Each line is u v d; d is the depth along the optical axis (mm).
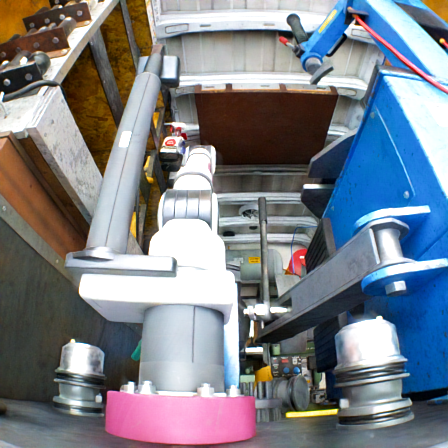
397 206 530
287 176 2959
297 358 2821
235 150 2385
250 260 3282
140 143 451
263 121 2132
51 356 556
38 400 480
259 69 1971
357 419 266
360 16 840
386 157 563
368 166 651
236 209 3465
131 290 329
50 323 570
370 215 451
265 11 1598
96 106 866
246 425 273
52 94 514
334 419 398
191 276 342
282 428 352
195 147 693
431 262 388
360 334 309
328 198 1060
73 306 679
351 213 767
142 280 336
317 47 1127
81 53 705
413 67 546
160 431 237
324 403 827
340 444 200
